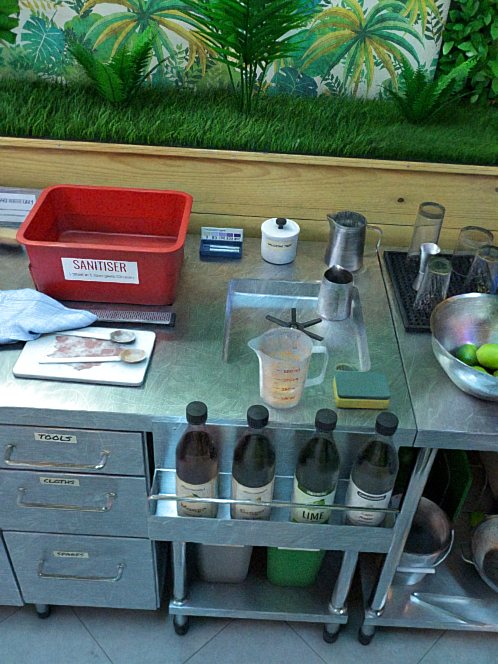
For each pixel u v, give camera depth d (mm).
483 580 1672
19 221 1581
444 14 1602
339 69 1691
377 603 1549
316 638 1695
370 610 1579
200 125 1559
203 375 1209
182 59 1687
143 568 1441
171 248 1267
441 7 1592
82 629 1682
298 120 1578
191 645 1664
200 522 1137
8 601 1549
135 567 1439
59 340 1250
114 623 1698
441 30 1625
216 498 1100
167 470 1208
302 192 1550
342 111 1660
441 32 1628
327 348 1351
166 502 1237
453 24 1608
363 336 1348
